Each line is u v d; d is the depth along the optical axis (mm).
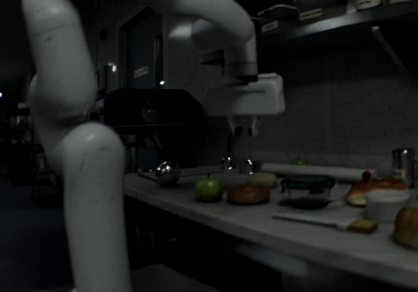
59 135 535
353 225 565
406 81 1053
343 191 924
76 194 480
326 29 960
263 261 630
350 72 1241
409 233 445
